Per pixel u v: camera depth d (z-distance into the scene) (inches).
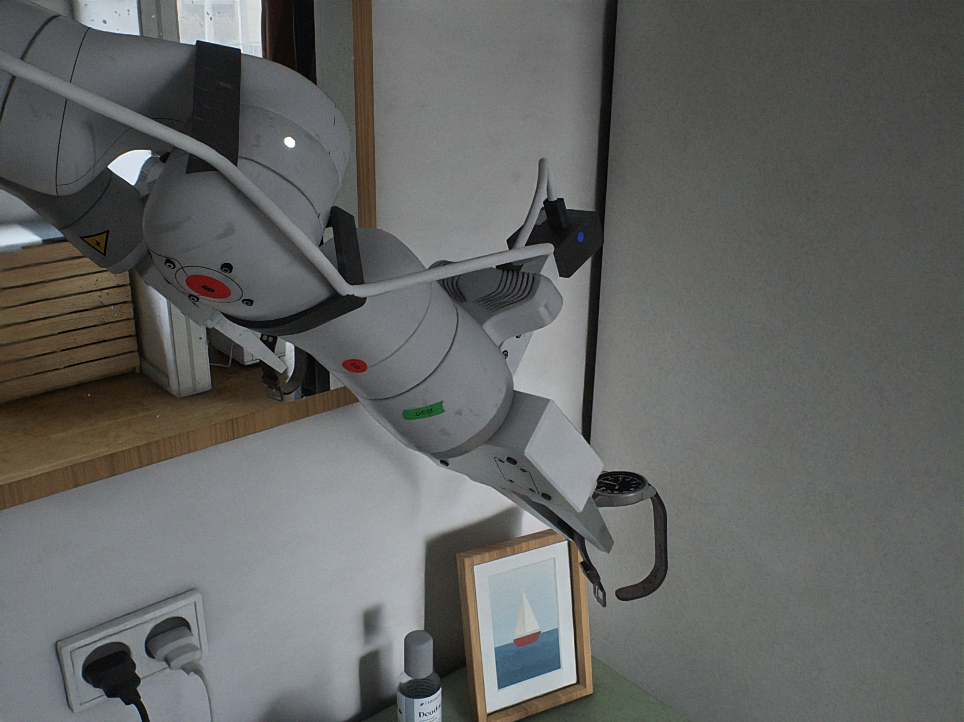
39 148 13.51
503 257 15.85
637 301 35.90
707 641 37.18
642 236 34.96
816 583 32.52
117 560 27.19
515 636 35.41
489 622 34.72
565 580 36.04
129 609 27.93
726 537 35.20
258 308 14.99
